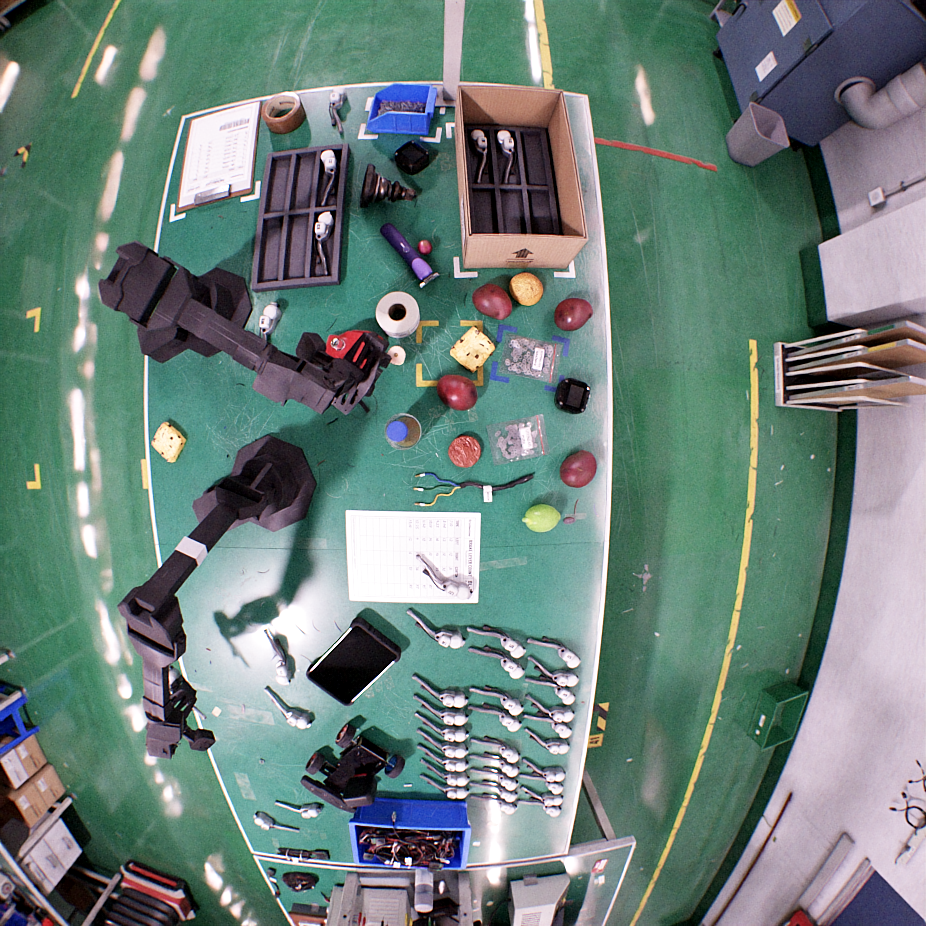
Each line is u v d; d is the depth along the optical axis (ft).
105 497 5.027
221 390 2.605
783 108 4.269
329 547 2.786
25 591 4.998
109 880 5.353
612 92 4.971
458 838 3.156
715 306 5.487
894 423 4.642
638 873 6.823
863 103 3.142
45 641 5.127
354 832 2.712
